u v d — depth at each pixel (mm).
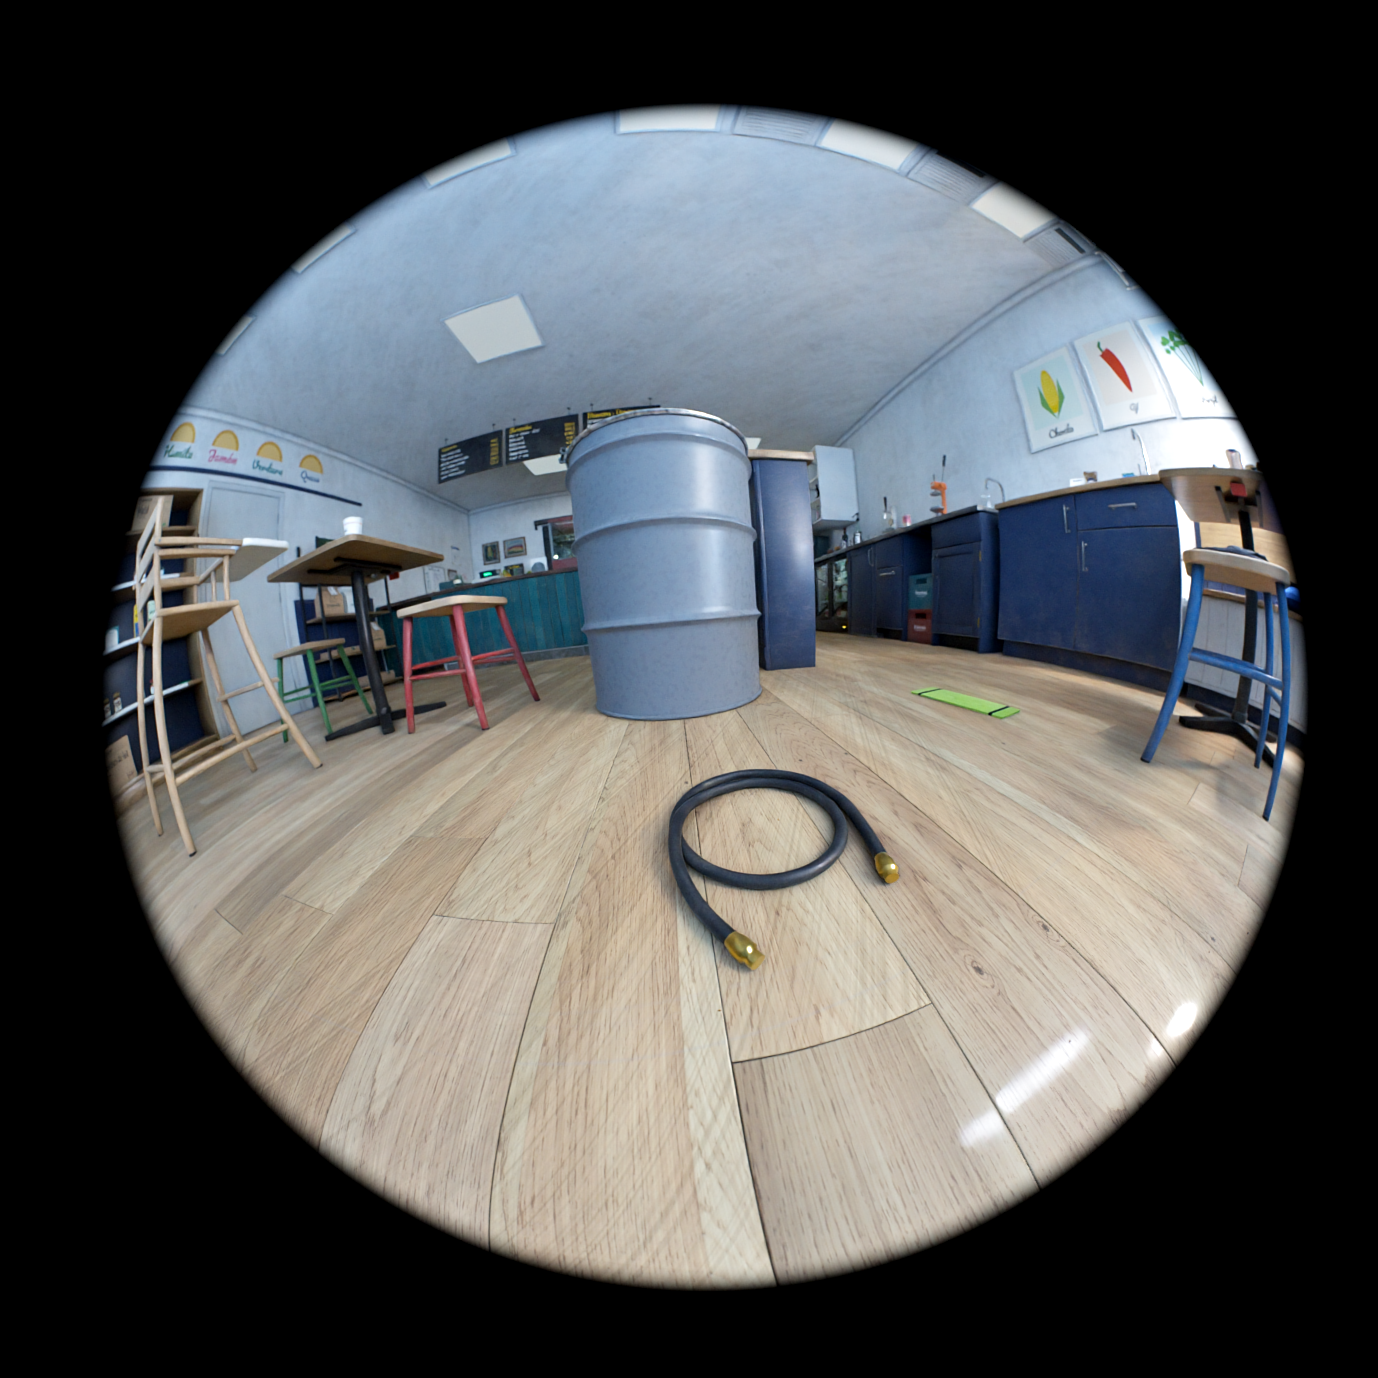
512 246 591
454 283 692
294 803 438
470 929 254
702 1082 136
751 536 941
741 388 2447
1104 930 139
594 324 1452
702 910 272
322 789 519
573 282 1020
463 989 188
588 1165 71
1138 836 208
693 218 636
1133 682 779
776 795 487
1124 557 697
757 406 2765
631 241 773
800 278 1091
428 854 362
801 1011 182
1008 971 159
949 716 729
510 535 4601
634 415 666
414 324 855
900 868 308
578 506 827
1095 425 731
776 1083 131
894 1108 94
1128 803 269
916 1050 130
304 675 1755
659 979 220
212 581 300
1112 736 460
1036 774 417
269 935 138
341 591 2028
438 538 3701
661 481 726
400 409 1620
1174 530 411
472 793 538
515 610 2895
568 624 2993
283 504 1250
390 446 2048
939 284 833
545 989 204
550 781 580
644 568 788
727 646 901
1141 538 585
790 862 345
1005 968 163
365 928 218
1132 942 107
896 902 266
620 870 352
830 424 3070
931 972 187
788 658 1509
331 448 1560
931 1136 64
